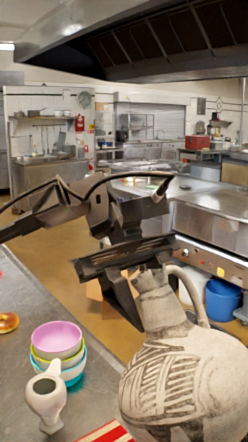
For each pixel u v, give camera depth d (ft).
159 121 30.516
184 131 32.809
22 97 15.647
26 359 2.644
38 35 7.839
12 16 14.784
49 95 16.497
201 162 10.565
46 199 1.490
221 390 1.000
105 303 7.960
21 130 16.082
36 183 15.322
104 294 1.415
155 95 28.662
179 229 8.390
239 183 9.511
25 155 16.567
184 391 1.005
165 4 7.223
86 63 11.156
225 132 37.292
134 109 28.411
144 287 1.269
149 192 8.849
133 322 1.344
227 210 7.205
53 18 7.051
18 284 3.915
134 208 1.188
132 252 1.541
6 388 2.306
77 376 2.461
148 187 9.360
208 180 10.370
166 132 31.408
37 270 10.726
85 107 17.801
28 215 1.566
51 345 2.512
